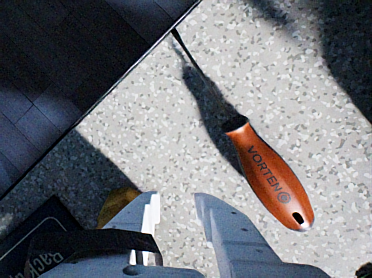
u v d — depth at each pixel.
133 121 0.224
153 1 1.109
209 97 0.212
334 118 0.200
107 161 0.231
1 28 1.226
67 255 0.241
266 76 0.204
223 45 0.207
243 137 0.191
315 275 0.059
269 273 0.060
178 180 0.222
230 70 0.208
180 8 1.095
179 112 0.217
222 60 0.208
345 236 0.207
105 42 1.157
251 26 0.203
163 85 0.217
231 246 0.086
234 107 0.210
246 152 0.191
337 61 0.197
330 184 0.205
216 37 0.207
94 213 0.237
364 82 0.195
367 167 0.200
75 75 1.192
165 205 0.226
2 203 0.250
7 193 0.250
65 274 0.075
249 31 0.203
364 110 0.197
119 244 0.084
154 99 0.219
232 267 0.063
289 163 0.208
